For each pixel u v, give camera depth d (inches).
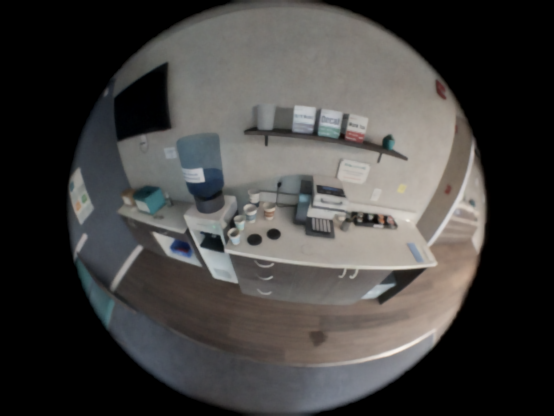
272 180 44.43
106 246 40.36
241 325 44.79
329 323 46.01
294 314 49.55
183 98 31.52
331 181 36.72
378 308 48.47
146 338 29.65
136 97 27.30
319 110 30.98
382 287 44.68
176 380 18.85
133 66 19.86
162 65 22.05
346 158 36.98
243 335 41.73
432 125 24.41
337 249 33.85
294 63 24.85
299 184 43.95
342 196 30.88
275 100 30.99
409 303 46.65
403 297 50.15
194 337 37.63
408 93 22.16
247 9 13.77
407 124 27.35
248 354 36.02
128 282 47.02
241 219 37.90
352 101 28.07
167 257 64.55
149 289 48.37
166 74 24.43
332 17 13.77
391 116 27.59
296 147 37.51
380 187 39.96
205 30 18.11
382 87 23.84
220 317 46.22
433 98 19.15
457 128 35.29
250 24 18.14
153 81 24.93
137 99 27.84
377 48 17.13
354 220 41.68
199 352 33.26
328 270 33.90
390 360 26.60
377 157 34.95
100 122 25.89
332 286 39.11
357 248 34.07
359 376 25.21
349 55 21.00
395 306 47.43
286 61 24.75
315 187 33.40
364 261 30.80
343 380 25.51
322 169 40.05
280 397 21.88
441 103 18.44
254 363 33.40
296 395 22.49
